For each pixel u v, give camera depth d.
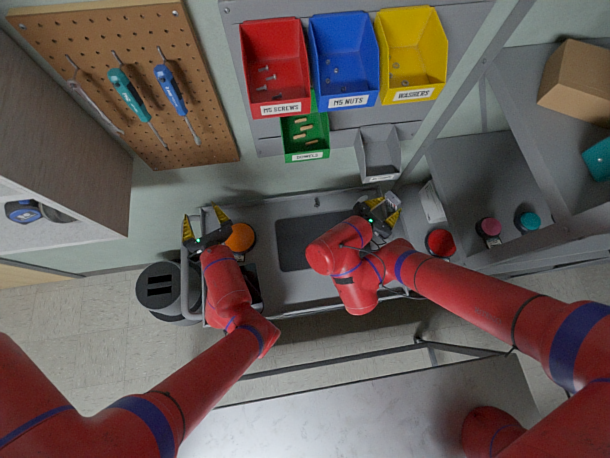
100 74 0.506
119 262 1.680
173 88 0.496
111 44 0.459
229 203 1.143
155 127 0.648
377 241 1.072
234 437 0.851
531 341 0.396
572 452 0.239
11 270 1.490
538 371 1.694
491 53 0.594
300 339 1.738
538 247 0.545
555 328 0.361
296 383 1.656
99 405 1.606
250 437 0.852
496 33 0.576
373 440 0.853
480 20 0.533
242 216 1.099
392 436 0.857
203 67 0.523
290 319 1.777
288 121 0.677
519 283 1.873
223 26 0.475
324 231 1.079
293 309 0.984
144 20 0.433
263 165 0.914
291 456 0.837
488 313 0.462
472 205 0.831
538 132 0.533
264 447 0.844
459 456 0.842
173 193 0.999
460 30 0.547
